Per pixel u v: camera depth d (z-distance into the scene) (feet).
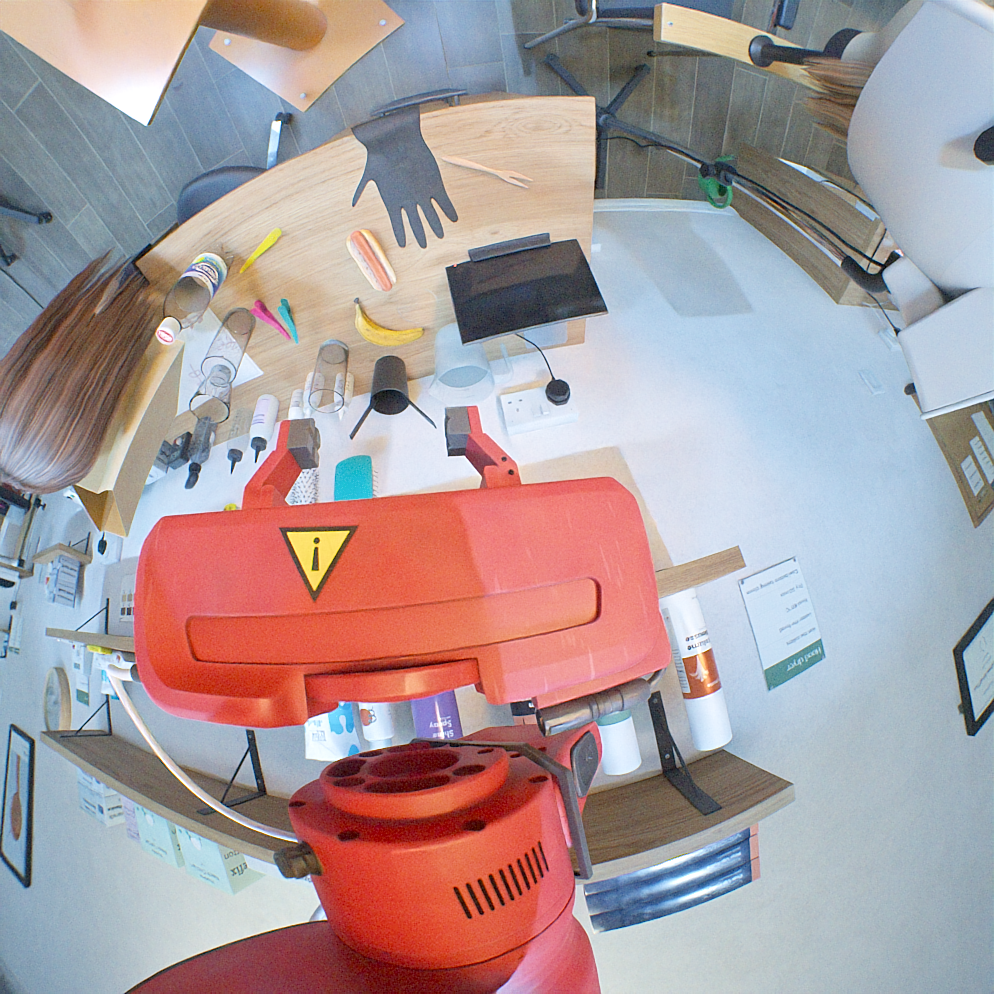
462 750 0.327
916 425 1.959
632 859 0.701
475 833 0.177
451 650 0.322
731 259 3.133
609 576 0.381
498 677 0.308
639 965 0.620
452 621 0.336
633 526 0.417
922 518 1.599
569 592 0.373
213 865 0.660
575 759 0.343
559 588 0.373
